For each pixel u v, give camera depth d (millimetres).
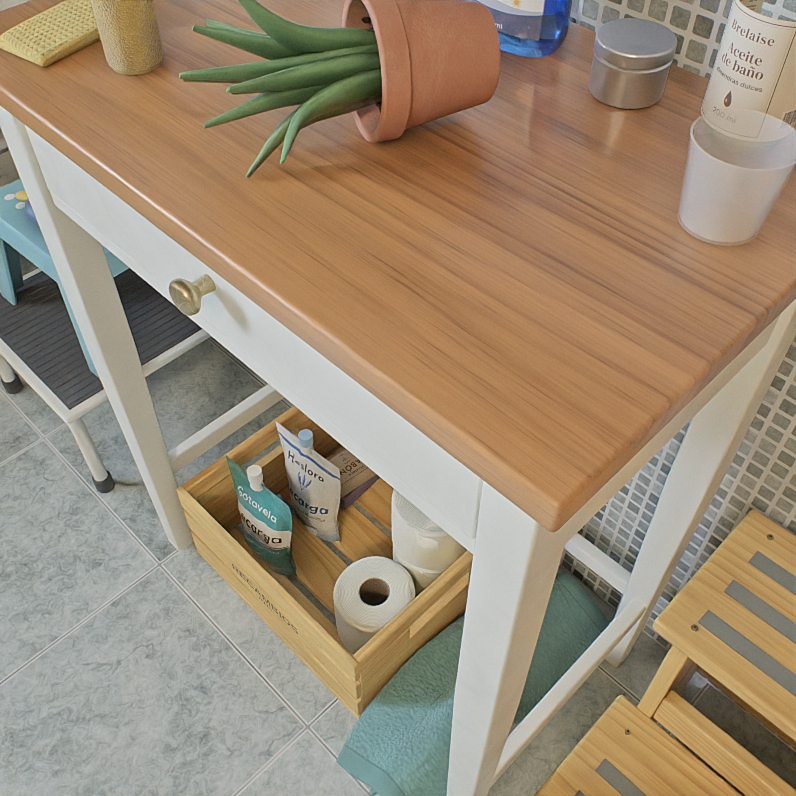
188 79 560
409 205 556
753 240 532
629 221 545
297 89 549
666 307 492
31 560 1291
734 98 560
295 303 495
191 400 1499
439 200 559
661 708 910
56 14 706
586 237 534
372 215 549
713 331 480
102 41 655
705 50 676
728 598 810
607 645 1001
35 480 1388
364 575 1154
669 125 617
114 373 989
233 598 1249
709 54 675
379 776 990
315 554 1283
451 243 531
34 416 1476
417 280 508
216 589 1259
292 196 563
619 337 477
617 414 440
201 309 672
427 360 465
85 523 1334
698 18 666
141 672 1176
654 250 526
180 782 1082
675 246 528
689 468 837
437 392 450
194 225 543
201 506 1154
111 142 604
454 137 608
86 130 614
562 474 415
